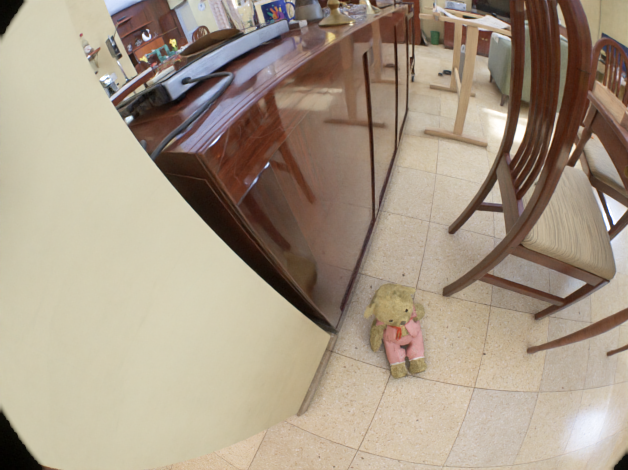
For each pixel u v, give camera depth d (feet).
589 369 1.320
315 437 1.935
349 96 1.360
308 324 1.609
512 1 0.691
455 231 3.066
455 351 2.253
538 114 1.053
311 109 0.978
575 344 1.674
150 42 10.124
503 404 1.668
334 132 1.278
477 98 5.288
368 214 2.751
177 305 0.532
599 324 0.861
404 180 3.876
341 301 2.474
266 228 0.845
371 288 2.932
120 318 0.360
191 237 0.553
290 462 1.741
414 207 3.527
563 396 1.327
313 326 1.734
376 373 2.311
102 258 0.317
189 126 0.624
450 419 1.778
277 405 1.374
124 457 0.237
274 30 1.195
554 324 1.989
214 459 1.731
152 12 9.217
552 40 0.521
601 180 1.512
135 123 0.928
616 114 0.737
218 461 1.716
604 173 1.443
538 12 0.512
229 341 0.777
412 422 1.873
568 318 1.937
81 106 0.206
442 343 2.349
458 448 1.509
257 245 0.902
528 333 2.075
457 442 1.565
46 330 0.166
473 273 2.074
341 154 1.464
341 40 0.996
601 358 1.282
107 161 0.297
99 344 0.295
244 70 0.890
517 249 1.498
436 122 4.747
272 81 0.692
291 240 1.050
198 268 0.594
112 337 0.333
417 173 3.923
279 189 0.867
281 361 1.286
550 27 0.474
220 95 0.733
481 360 2.097
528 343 2.001
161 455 0.388
